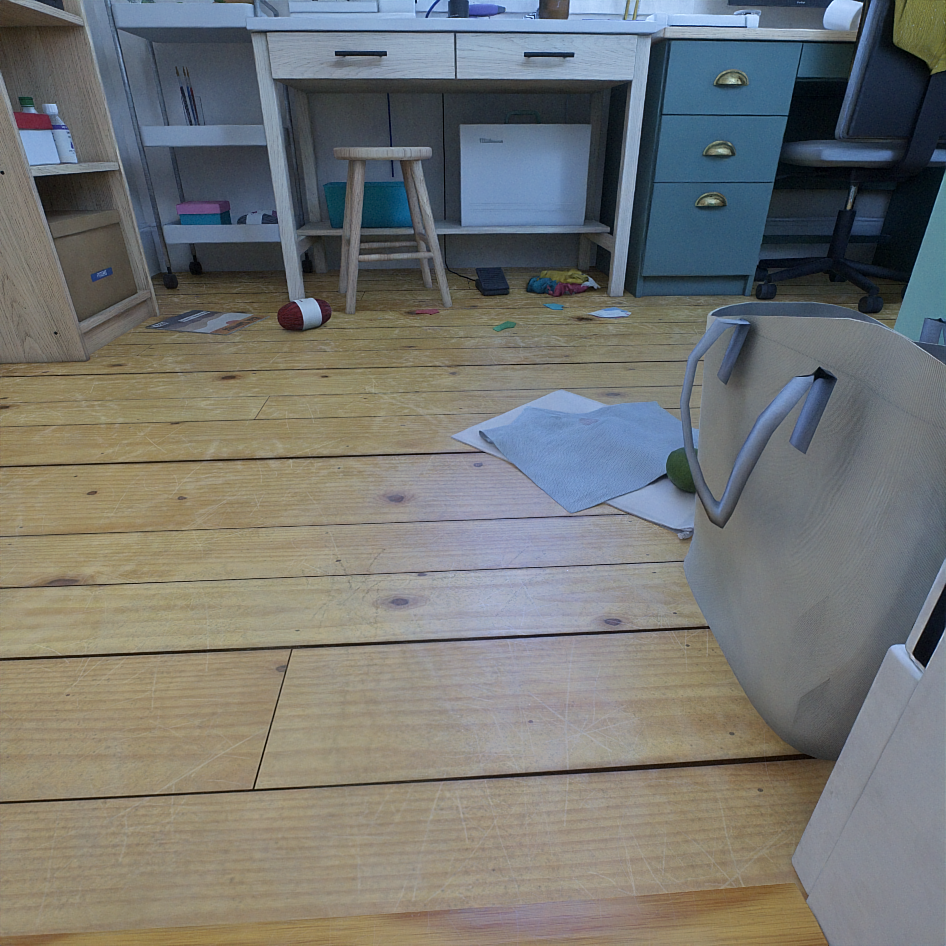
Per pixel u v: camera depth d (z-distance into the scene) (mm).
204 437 1049
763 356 526
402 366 1382
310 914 396
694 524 716
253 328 1672
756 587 535
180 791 473
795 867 416
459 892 408
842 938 363
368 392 1237
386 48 1627
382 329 1659
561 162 2081
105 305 1547
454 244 2446
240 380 1302
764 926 385
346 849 434
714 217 1875
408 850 433
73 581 702
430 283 2128
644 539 776
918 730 300
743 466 450
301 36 1602
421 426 1088
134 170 2258
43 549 758
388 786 477
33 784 477
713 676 575
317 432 1066
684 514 813
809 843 399
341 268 2014
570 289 2015
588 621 643
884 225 2478
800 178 2368
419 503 855
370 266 2467
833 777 372
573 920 391
